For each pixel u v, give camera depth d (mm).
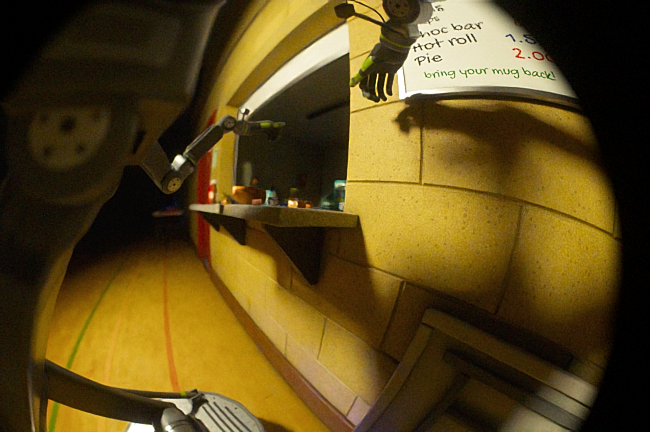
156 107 96
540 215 128
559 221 94
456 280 293
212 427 450
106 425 426
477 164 214
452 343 273
